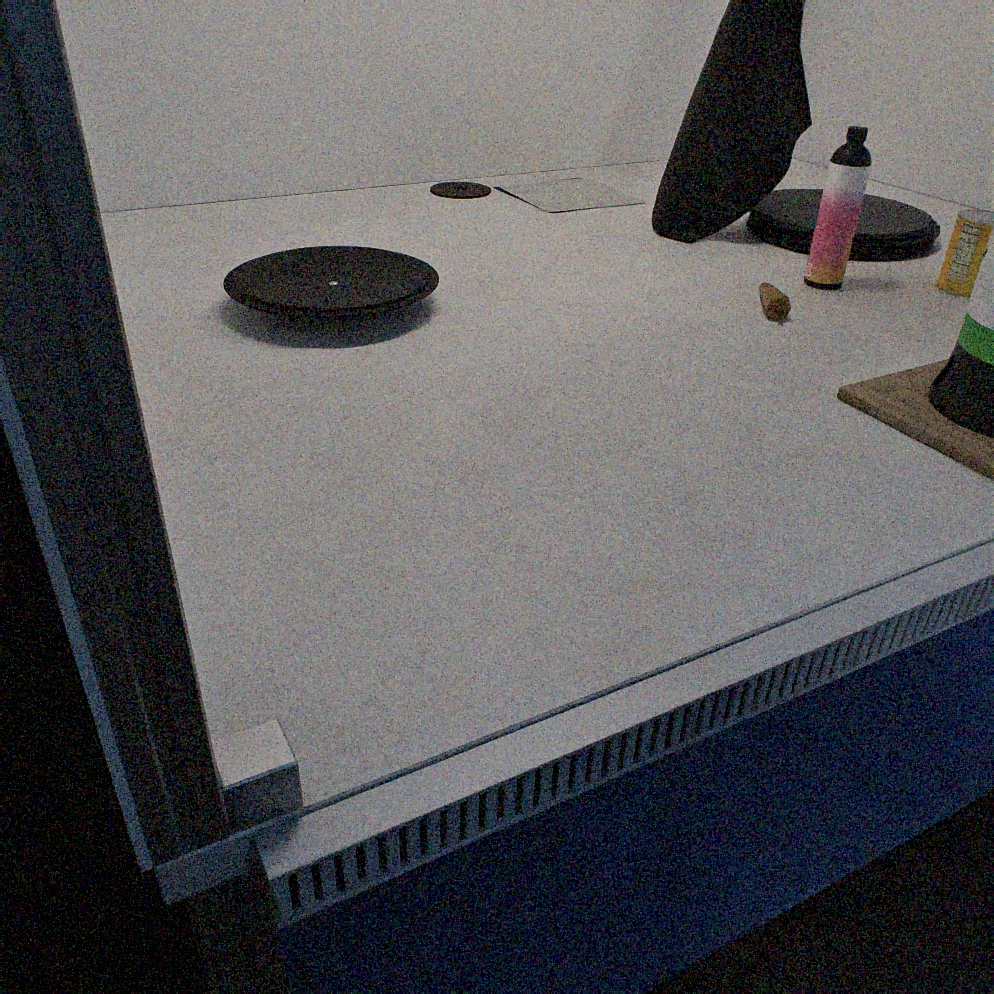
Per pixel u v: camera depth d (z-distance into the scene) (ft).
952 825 4.792
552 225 4.862
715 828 3.819
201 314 3.589
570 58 5.690
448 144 5.575
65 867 4.421
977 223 3.901
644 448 2.748
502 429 2.826
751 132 4.368
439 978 3.234
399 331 3.498
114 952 4.063
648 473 2.619
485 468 2.615
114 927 4.164
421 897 3.504
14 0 0.832
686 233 4.694
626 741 1.815
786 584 2.182
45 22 0.852
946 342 3.571
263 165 5.098
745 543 2.326
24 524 6.925
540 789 1.747
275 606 2.053
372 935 3.366
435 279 3.675
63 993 3.901
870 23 5.800
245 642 1.946
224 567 2.173
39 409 1.024
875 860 4.593
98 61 4.469
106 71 4.506
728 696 1.919
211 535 2.285
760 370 3.280
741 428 2.881
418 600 2.087
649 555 2.268
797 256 4.508
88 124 4.581
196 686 1.330
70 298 0.986
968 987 4.043
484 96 5.536
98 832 4.597
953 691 4.572
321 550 2.244
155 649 1.267
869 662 2.165
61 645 5.778
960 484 2.618
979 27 5.190
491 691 1.842
